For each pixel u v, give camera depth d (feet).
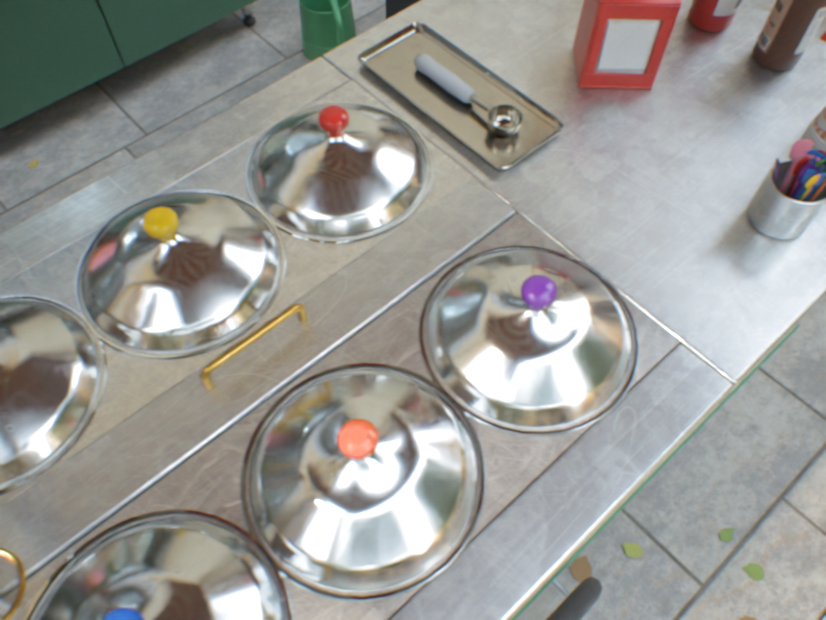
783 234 2.983
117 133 7.545
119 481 2.438
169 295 2.693
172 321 2.693
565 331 2.576
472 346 2.603
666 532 5.372
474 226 3.025
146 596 2.094
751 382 6.030
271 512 2.326
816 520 5.423
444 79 3.411
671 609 5.088
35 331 2.626
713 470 5.626
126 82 7.957
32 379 2.510
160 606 2.077
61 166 7.294
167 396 2.605
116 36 7.184
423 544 2.276
